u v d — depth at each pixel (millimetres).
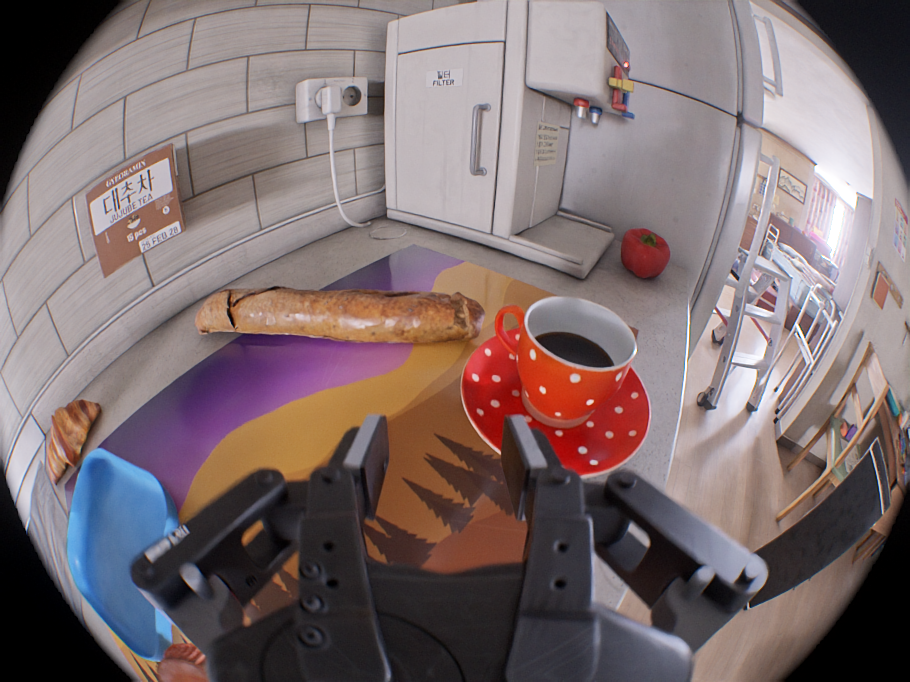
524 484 85
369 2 310
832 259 2472
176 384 236
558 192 566
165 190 204
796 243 2539
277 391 248
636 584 54
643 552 64
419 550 159
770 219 2765
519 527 173
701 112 350
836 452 455
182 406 217
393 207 569
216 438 200
